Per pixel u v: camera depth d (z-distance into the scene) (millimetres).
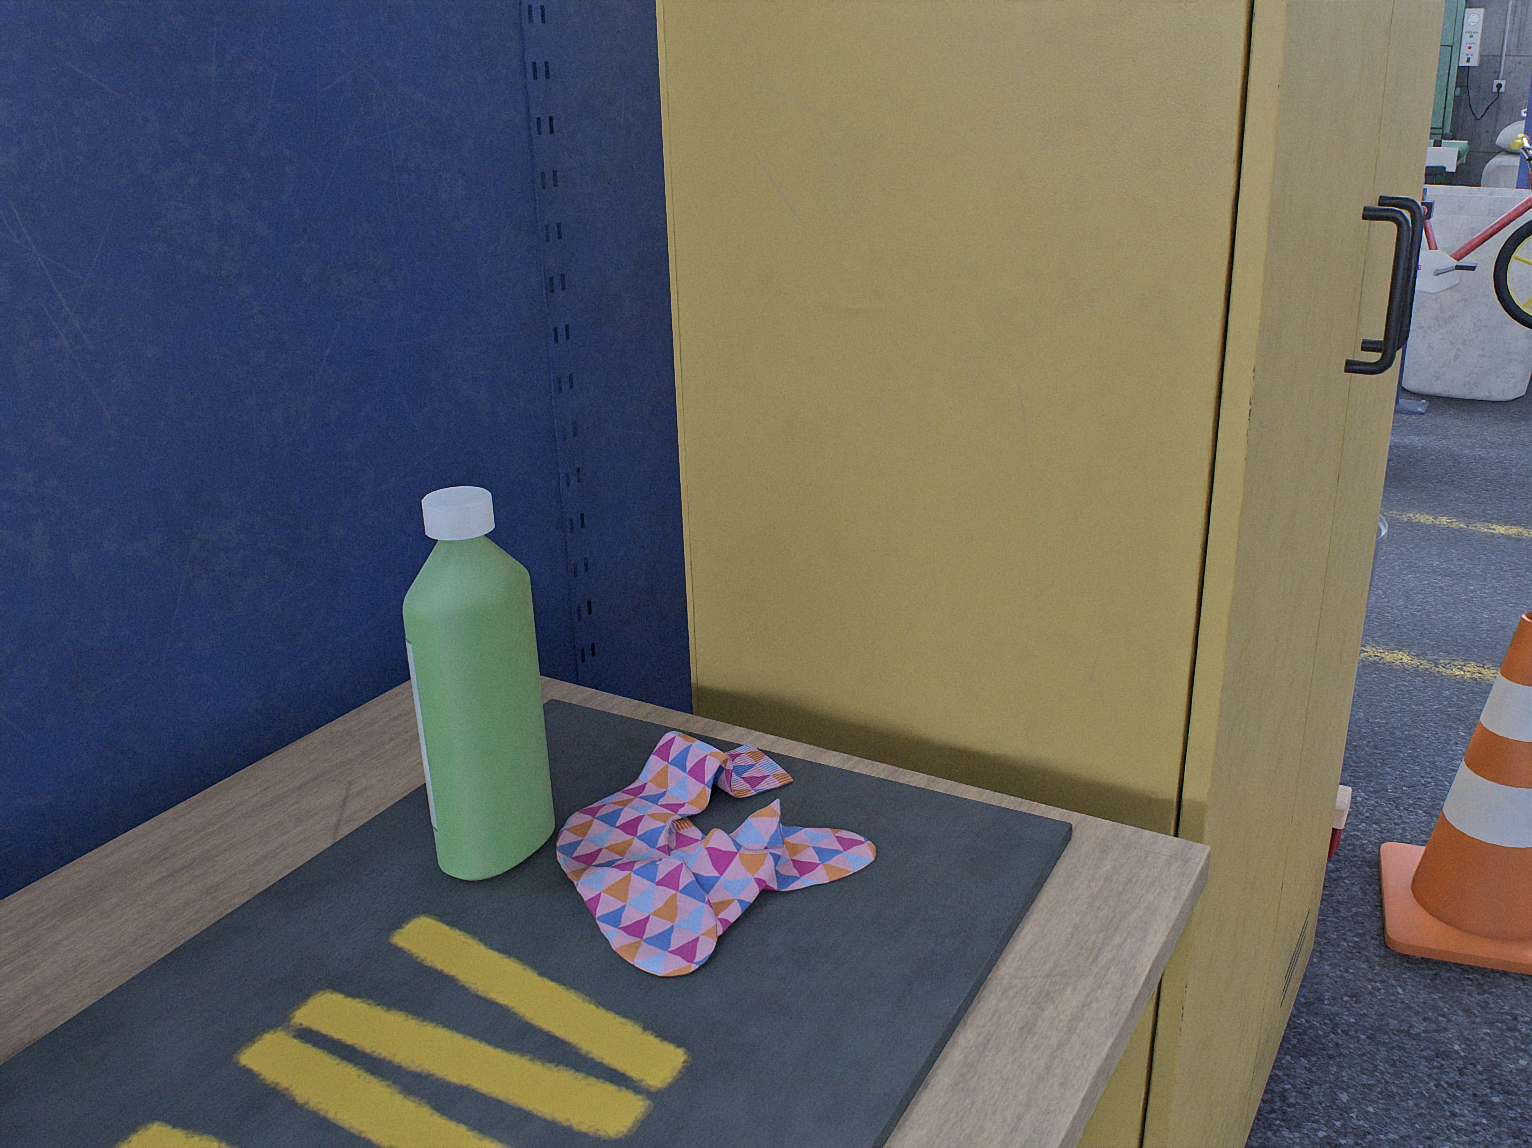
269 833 851
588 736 940
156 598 977
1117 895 765
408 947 717
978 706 959
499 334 1252
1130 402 828
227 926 738
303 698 1117
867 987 678
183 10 913
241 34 956
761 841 763
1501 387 4908
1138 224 789
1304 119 799
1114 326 817
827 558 984
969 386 881
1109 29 760
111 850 835
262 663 1073
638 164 1391
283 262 1025
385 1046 643
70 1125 595
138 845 840
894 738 1007
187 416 974
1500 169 7781
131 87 890
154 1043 647
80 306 886
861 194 875
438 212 1158
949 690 968
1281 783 1224
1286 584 1037
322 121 1034
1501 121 8603
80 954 734
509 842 775
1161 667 876
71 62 850
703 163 928
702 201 938
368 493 1143
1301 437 983
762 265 931
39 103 836
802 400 950
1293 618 1105
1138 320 808
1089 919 745
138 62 891
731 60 890
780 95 881
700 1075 621
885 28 829
